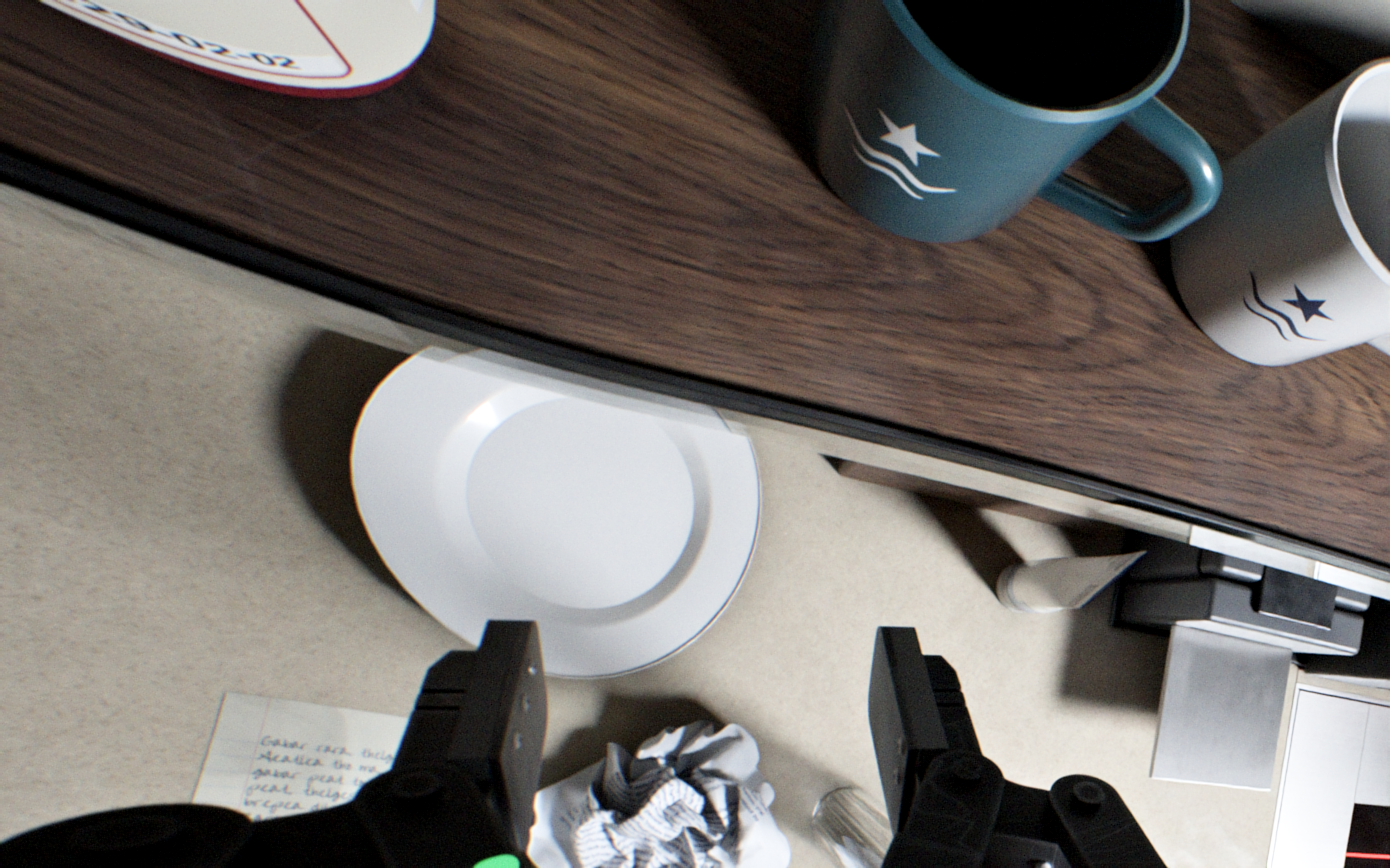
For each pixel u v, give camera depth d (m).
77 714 0.389
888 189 0.220
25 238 0.375
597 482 0.483
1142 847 0.144
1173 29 0.198
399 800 0.096
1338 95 0.228
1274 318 0.286
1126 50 0.216
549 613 0.472
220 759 0.410
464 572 0.441
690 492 0.516
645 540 0.504
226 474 0.401
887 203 0.227
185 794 0.406
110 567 0.389
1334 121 0.228
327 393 0.415
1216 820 0.799
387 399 0.412
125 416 0.387
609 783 0.496
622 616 0.497
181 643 0.400
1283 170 0.244
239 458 0.403
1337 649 0.683
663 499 0.507
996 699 0.672
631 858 0.520
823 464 0.574
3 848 0.082
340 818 0.097
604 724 0.511
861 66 0.180
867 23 0.168
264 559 0.410
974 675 0.659
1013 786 0.151
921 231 0.243
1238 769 0.720
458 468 0.437
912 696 0.152
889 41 0.167
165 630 0.397
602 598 0.493
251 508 0.406
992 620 0.662
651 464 0.500
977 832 0.134
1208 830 0.796
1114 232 0.261
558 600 0.478
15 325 0.375
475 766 0.107
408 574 0.424
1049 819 0.145
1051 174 0.224
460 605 0.440
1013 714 0.681
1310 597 0.653
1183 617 0.638
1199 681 0.690
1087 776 0.152
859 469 0.554
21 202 0.169
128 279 0.386
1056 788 0.147
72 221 0.172
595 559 0.488
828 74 0.194
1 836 0.385
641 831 0.494
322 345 0.413
